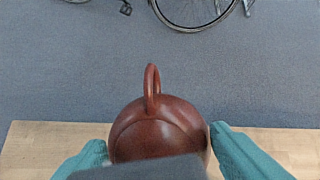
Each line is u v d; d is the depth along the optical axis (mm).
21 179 323
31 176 327
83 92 1208
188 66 1368
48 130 359
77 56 1307
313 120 1297
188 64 1374
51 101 1164
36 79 1211
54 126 363
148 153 119
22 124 359
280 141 398
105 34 1405
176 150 119
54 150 347
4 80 1186
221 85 1333
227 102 1285
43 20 1398
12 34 1324
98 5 1510
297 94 1368
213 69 1379
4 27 1340
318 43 1591
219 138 104
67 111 1150
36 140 350
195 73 1350
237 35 1534
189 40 1463
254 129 403
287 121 1274
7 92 1158
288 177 65
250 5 1544
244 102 1298
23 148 343
